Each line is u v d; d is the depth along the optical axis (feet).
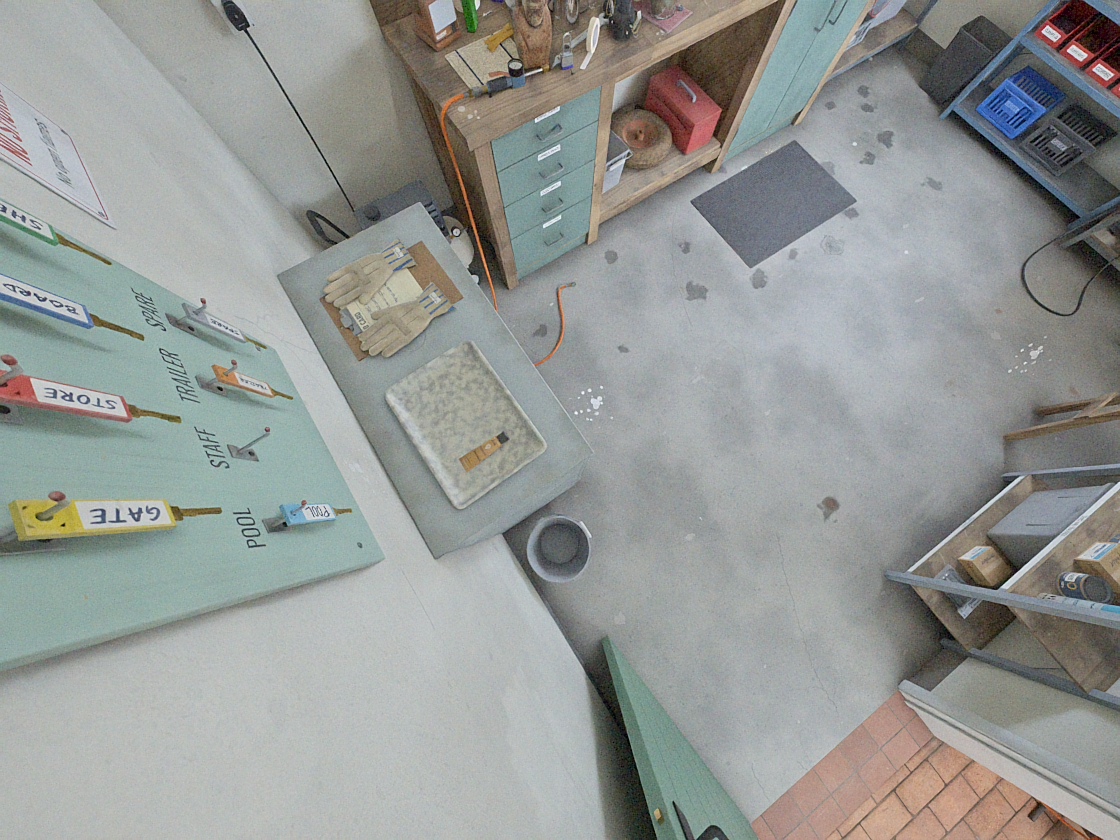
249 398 1.590
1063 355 6.567
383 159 5.492
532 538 5.095
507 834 1.608
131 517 0.794
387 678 1.503
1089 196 6.983
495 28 4.259
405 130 5.337
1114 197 6.981
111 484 0.886
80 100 2.009
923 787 5.034
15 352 0.869
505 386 2.855
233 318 2.096
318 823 0.961
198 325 1.571
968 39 7.098
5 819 0.573
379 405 2.908
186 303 1.444
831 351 6.551
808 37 5.764
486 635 2.689
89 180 1.650
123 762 0.717
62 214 1.406
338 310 3.091
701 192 7.345
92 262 1.247
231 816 0.814
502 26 4.268
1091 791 3.389
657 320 6.669
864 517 5.875
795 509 5.895
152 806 0.718
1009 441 6.169
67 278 1.120
